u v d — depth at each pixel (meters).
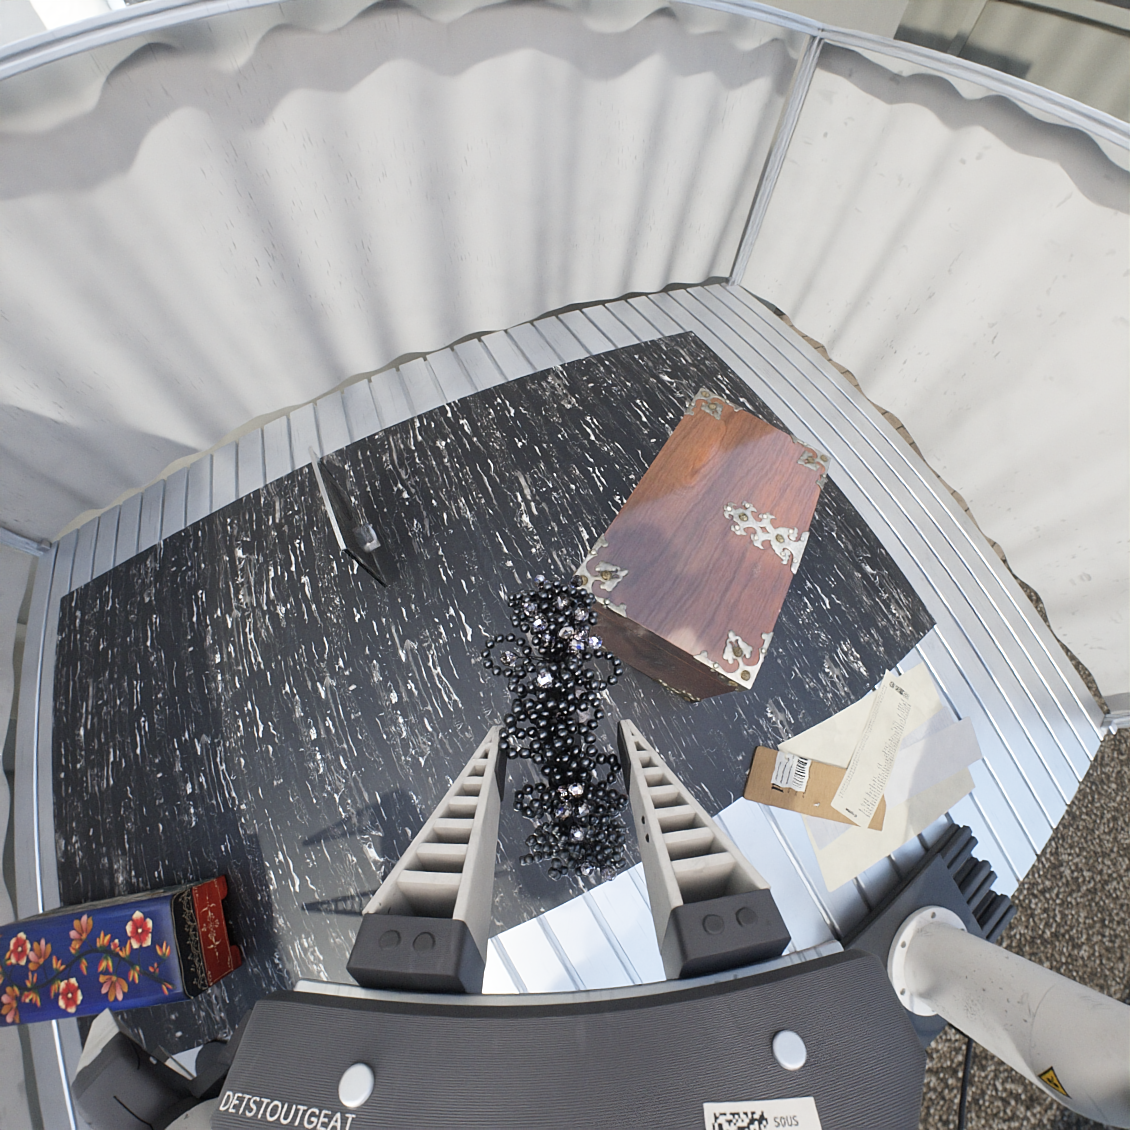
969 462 0.584
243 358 0.530
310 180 0.377
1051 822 0.381
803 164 0.581
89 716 0.387
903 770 0.423
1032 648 0.501
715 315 0.818
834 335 0.755
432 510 0.559
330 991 0.056
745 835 0.396
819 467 0.421
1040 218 0.333
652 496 0.390
